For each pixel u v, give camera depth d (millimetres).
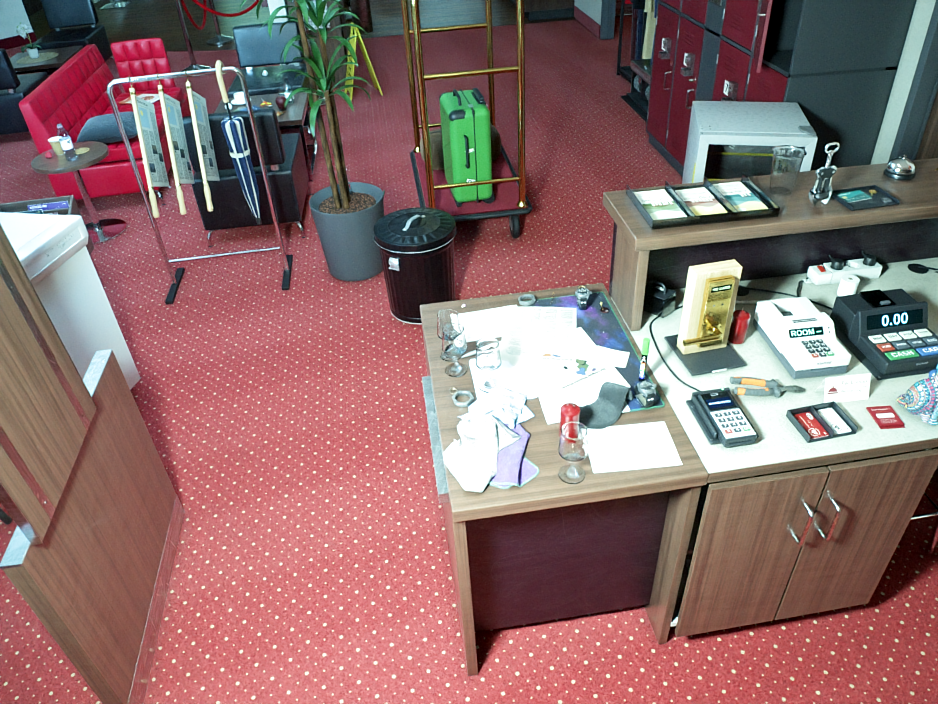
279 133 3946
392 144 5436
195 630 2220
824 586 1968
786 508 1723
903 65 3254
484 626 2092
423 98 3516
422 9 9240
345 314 3603
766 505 1704
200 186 4033
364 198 3797
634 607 2206
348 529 2512
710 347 1973
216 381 3224
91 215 4425
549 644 2124
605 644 2113
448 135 3767
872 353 1895
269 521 2559
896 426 1717
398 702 2006
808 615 2147
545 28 8083
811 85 3287
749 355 1969
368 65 6359
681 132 4540
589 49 7285
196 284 3923
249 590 2330
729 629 2127
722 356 1953
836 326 2047
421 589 2301
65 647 1725
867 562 1926
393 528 2505
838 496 1725
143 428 2323
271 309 3678
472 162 3797
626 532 1916
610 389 1829
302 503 2619
